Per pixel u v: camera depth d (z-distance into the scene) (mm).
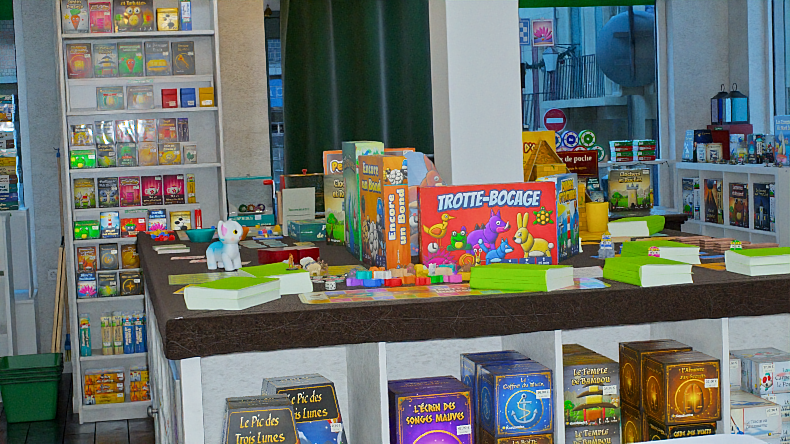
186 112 7430
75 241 7101
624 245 3280
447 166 3785
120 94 7108
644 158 9278
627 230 3867
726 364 2815
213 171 7479
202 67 7432
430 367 3086
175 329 2560
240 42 7482
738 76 9320
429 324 2661
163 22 7131
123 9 7090
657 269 2783
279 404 2680
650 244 3210
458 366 3099
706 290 2773
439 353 3089
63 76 7025
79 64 7183
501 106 3757
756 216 8268
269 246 4019
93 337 7407
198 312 2639
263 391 2945
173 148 7178
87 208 7241
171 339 2561
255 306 2705
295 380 2923
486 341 3109
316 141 7510
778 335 3253
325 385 2882
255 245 4047
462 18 3720
